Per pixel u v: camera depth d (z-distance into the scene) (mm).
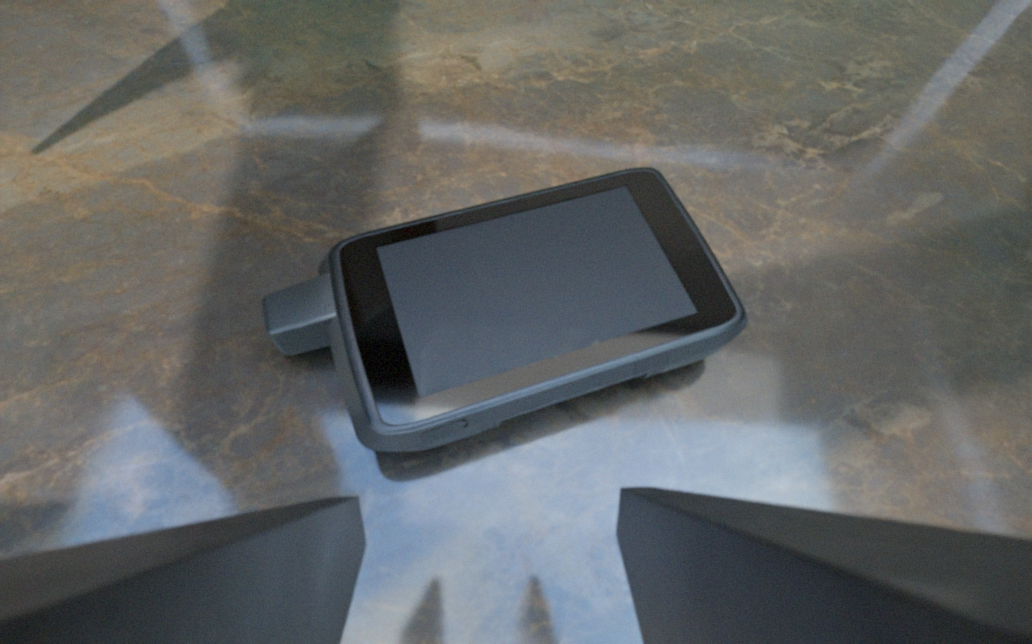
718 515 56
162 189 248
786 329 232
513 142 273
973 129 297
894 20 339
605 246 210
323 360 214
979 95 310
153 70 282
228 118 270
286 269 232
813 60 316
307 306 192
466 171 263
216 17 304
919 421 216
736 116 291
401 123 275
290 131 268
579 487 197
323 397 207
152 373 208
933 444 212
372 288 195
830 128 291
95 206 241
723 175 271
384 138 270
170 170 253
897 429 214
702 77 304
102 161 253
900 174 278
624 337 192
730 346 227
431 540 186
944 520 199
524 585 181
